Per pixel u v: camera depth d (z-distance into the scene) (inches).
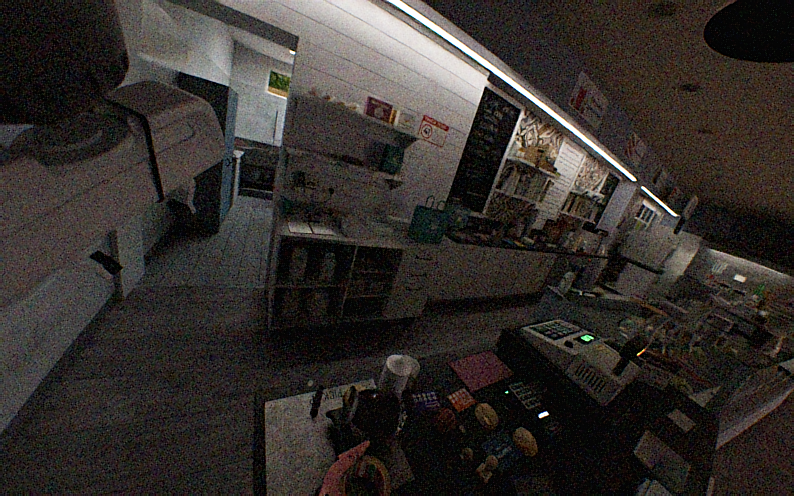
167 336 60.57
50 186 4.93
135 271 71.89
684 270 281.94
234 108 121.19
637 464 25.04
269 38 68.29
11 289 4.73
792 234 208.22
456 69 85.93
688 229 281.81
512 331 37.73
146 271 79.72
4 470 29.36
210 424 46.03
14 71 3.16
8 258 4.54
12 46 2.98
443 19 67.74
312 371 64.76
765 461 71.59
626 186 193.62
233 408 50.22
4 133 29.46
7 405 32.14
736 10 18.74
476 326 108.67
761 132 93.89
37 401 38.13
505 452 22.68
